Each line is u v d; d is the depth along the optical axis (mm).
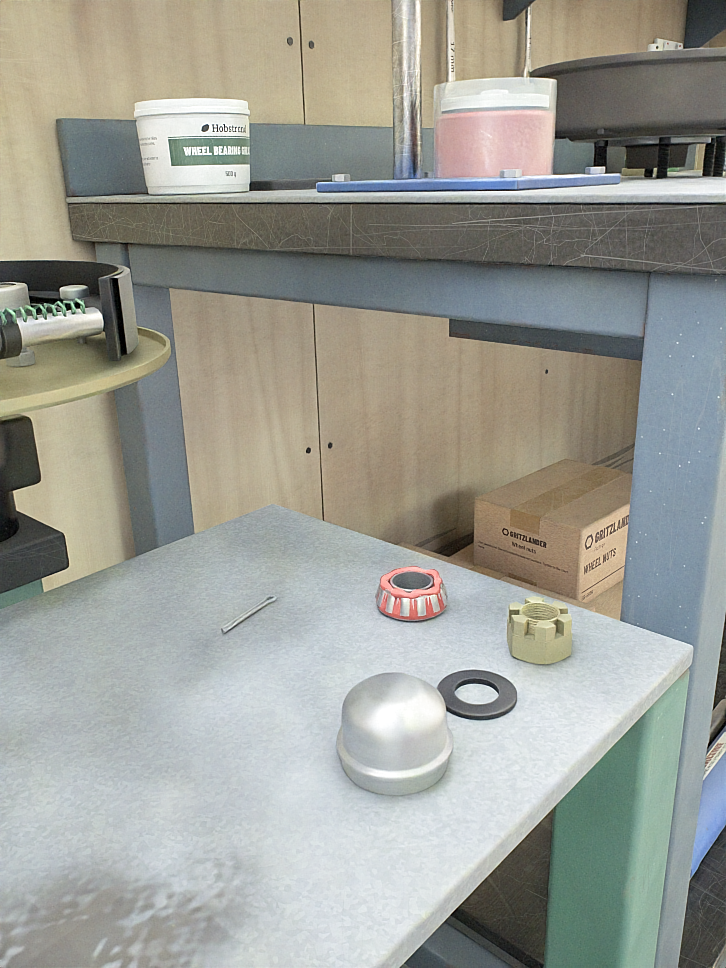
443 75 1189
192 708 398
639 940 477
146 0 839
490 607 482
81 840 320
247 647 448
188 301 952
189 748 370
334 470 1195
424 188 612
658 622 517
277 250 640
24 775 356
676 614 508
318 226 604
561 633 424
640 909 465
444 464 1393
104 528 933
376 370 1216
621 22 1510
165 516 897
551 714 386
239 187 774
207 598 501
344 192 667
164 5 855
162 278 772
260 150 961
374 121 1108
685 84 793
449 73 1168
